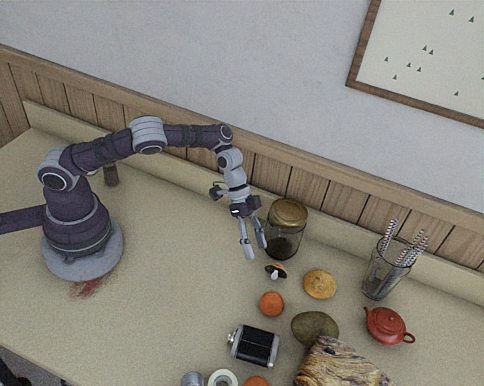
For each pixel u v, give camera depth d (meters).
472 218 0.828
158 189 1.116
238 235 1.035
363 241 0.982
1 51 1.086
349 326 0.892
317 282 0.921
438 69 0.692
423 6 0.642
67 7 0.932
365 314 0.917
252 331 0.834
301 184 0.976
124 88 1.009
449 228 0.884
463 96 0.703
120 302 0.875
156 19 0.858
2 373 1.414
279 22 0.756
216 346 0.830
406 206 0.875
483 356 0.876
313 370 0.692
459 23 0.637
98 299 0.875
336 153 0.888
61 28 0.979
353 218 0.977
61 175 0.741
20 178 1.091
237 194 0.807
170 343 0.825
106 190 1.094
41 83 1.126
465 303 0.964
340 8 0.698
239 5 0.766
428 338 0.892
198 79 0.912
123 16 0.886
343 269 0.996
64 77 1.051
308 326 0.811
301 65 0.792
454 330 0.912
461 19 0.633
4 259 0.918
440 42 0.664
